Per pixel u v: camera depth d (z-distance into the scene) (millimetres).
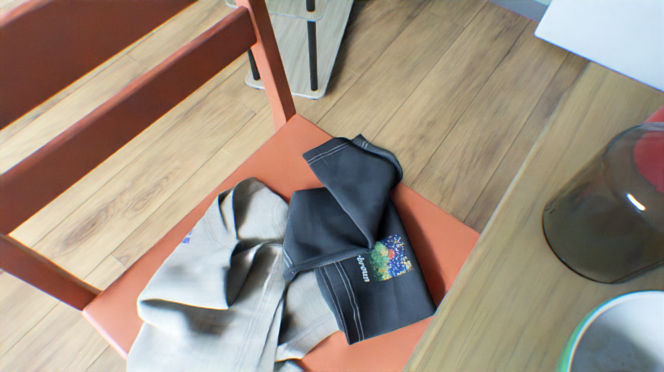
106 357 1087
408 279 514
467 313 254
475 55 1647
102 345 1101
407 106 1514
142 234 1254
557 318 253
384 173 580
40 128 1436
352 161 603
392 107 1511
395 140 1440
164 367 443
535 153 313
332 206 556
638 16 1391
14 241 418
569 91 347
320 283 507
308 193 559
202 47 471
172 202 1308
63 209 1289
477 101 1532
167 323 462
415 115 1495
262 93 1531
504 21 1746
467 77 1589
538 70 1613
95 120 413
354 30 1704
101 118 417
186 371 444
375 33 1697
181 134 1435
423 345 246
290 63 1545
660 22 1367
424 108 1511
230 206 552
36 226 1260
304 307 498
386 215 559
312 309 501
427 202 582
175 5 424
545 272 267
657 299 209
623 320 222
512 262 270
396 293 509
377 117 1487
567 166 307
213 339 458
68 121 1452
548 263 270
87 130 412
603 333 225
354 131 1455
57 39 354
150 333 471
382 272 522
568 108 334
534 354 243
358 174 580
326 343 489
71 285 478
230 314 485
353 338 475
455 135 1455
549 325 251
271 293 501
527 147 1436
